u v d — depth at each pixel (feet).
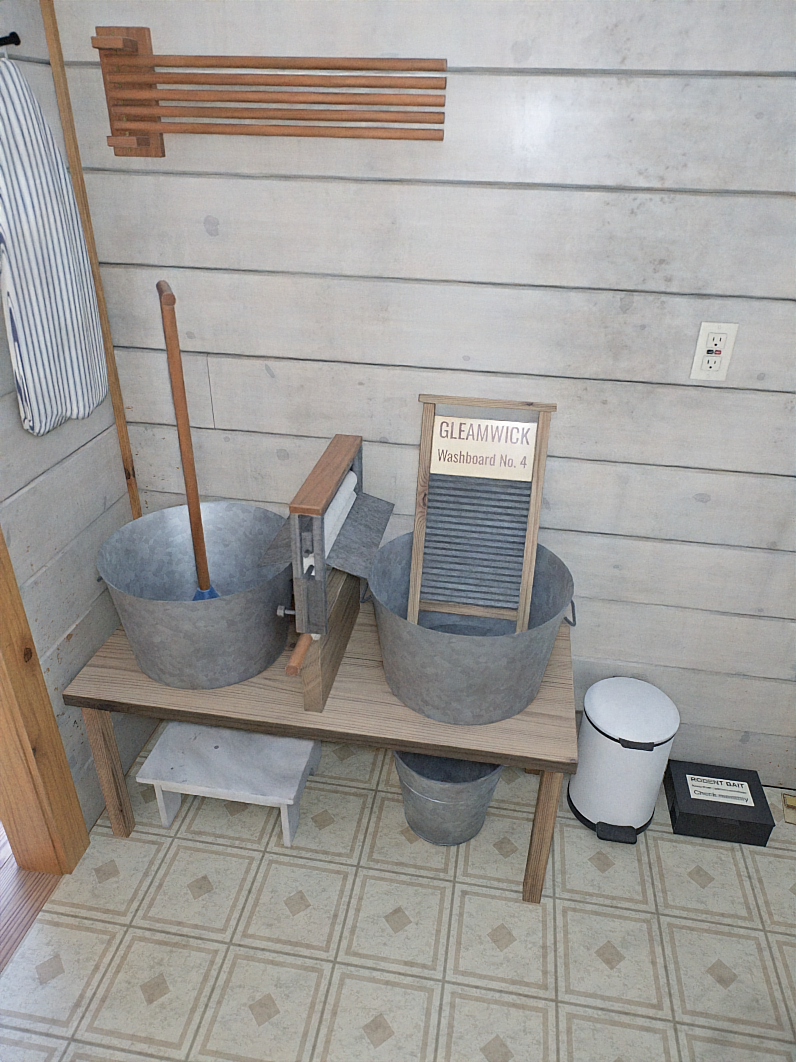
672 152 4.219
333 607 4.899
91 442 5.329
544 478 5.325
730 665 5.850
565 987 4.857
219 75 4.227
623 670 6.040
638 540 5.449
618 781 5.608
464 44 4.126
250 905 5.316
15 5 4.123
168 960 4.954
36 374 4.340
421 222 4.616
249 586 5.947
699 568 5.476
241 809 6.058
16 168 3.960
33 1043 4.490
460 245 4.645
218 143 4.581
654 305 4.635
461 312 4.847
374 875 5.552
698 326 4.654
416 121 4.185
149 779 5.496
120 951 5.000
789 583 5.419
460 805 5.431
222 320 5.135
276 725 4.818
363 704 4.971
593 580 5.671
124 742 6.254
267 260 4.883
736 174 4.221
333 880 5.507
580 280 4.632
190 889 5.416
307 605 4.393
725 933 5.212
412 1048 4.514
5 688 4.603
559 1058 4.484
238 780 5.494
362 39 4.192
